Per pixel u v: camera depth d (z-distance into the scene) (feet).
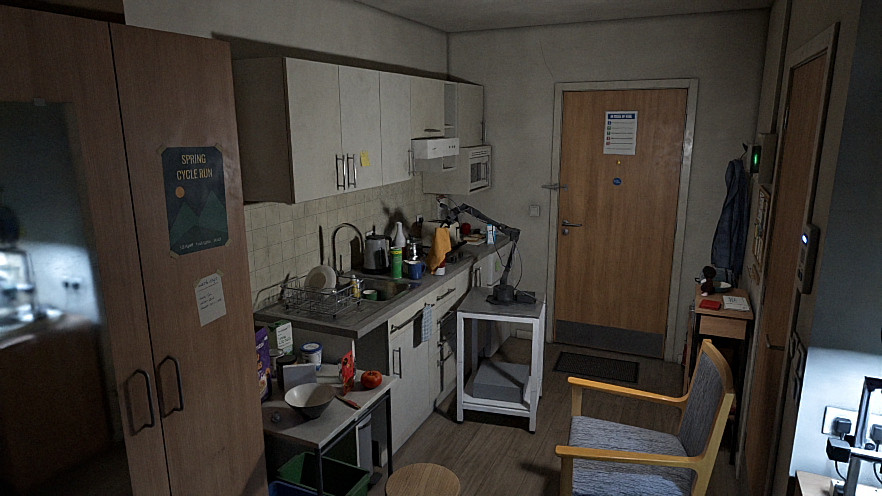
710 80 12.281
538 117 14.039
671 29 12.394
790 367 6.031
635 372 13.283
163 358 5.006
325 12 9.890
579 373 13.252
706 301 9.640
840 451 4.465
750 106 12.065
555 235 14.440
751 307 9.946
